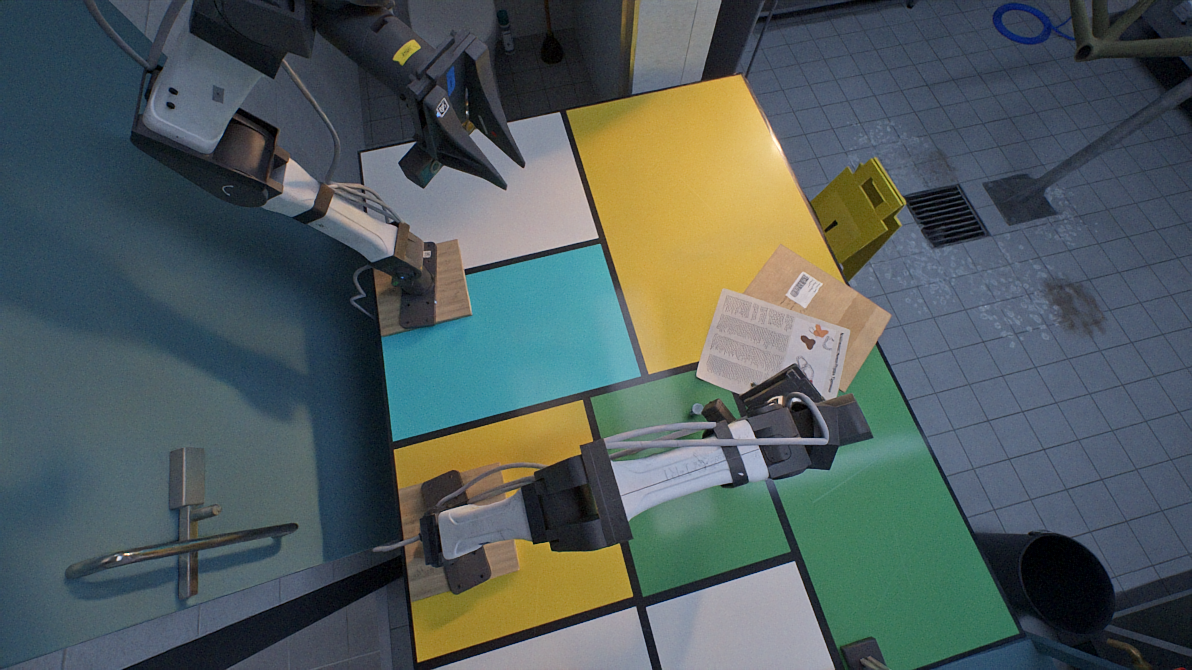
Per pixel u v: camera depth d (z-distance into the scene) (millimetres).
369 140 2093
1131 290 1836
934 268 1870
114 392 503
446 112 361
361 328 1188
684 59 1017
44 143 505
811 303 854
